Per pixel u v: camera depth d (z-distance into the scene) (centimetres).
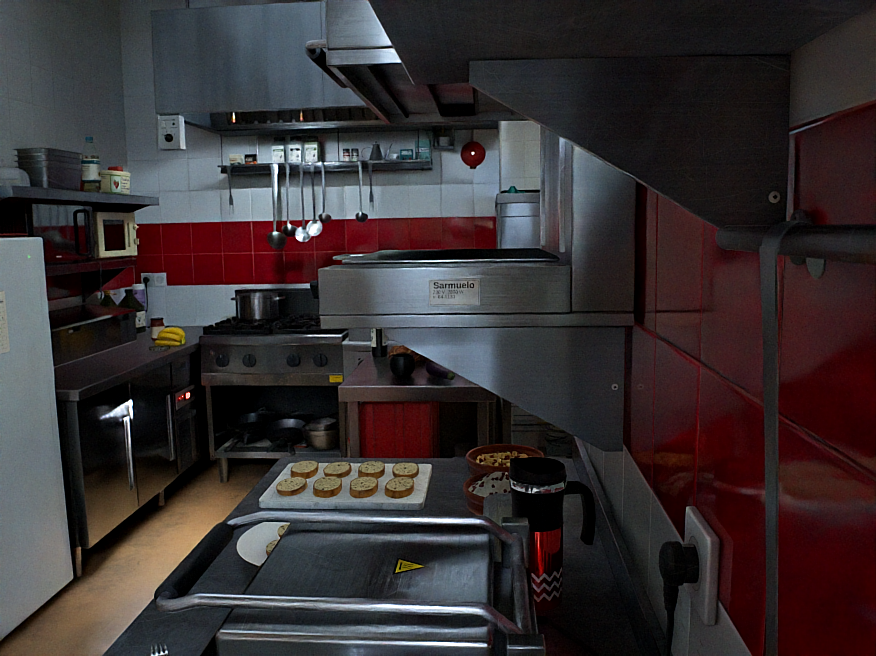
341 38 100.6
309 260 473.5
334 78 133.5
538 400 112.8
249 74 362.2
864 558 39.9
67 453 293.8
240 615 72.6
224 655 69.5
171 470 379.0
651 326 95.0
